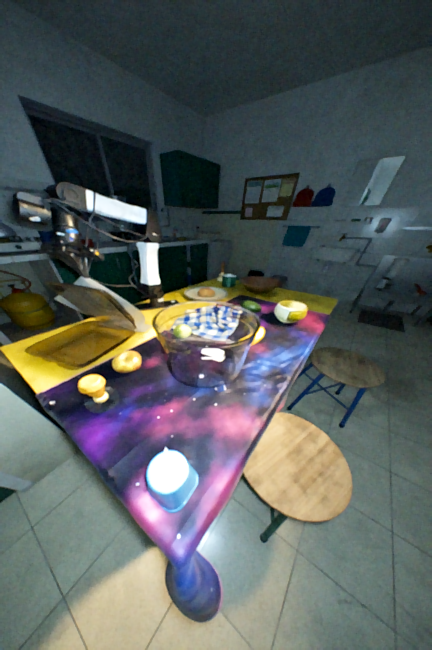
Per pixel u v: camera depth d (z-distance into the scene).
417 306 2.262
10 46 1.237
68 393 0.437
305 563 0.611
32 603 0.540
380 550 0.637
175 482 0.223
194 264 2.610
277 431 0.612
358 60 1.555
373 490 0.781
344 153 1.941
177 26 1.308
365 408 1.127
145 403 0.416
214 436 0.354
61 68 1.428
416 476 0.826
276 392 0.447
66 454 0.842
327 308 0.898
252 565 0.606
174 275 2.494
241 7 1.185
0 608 0.532
